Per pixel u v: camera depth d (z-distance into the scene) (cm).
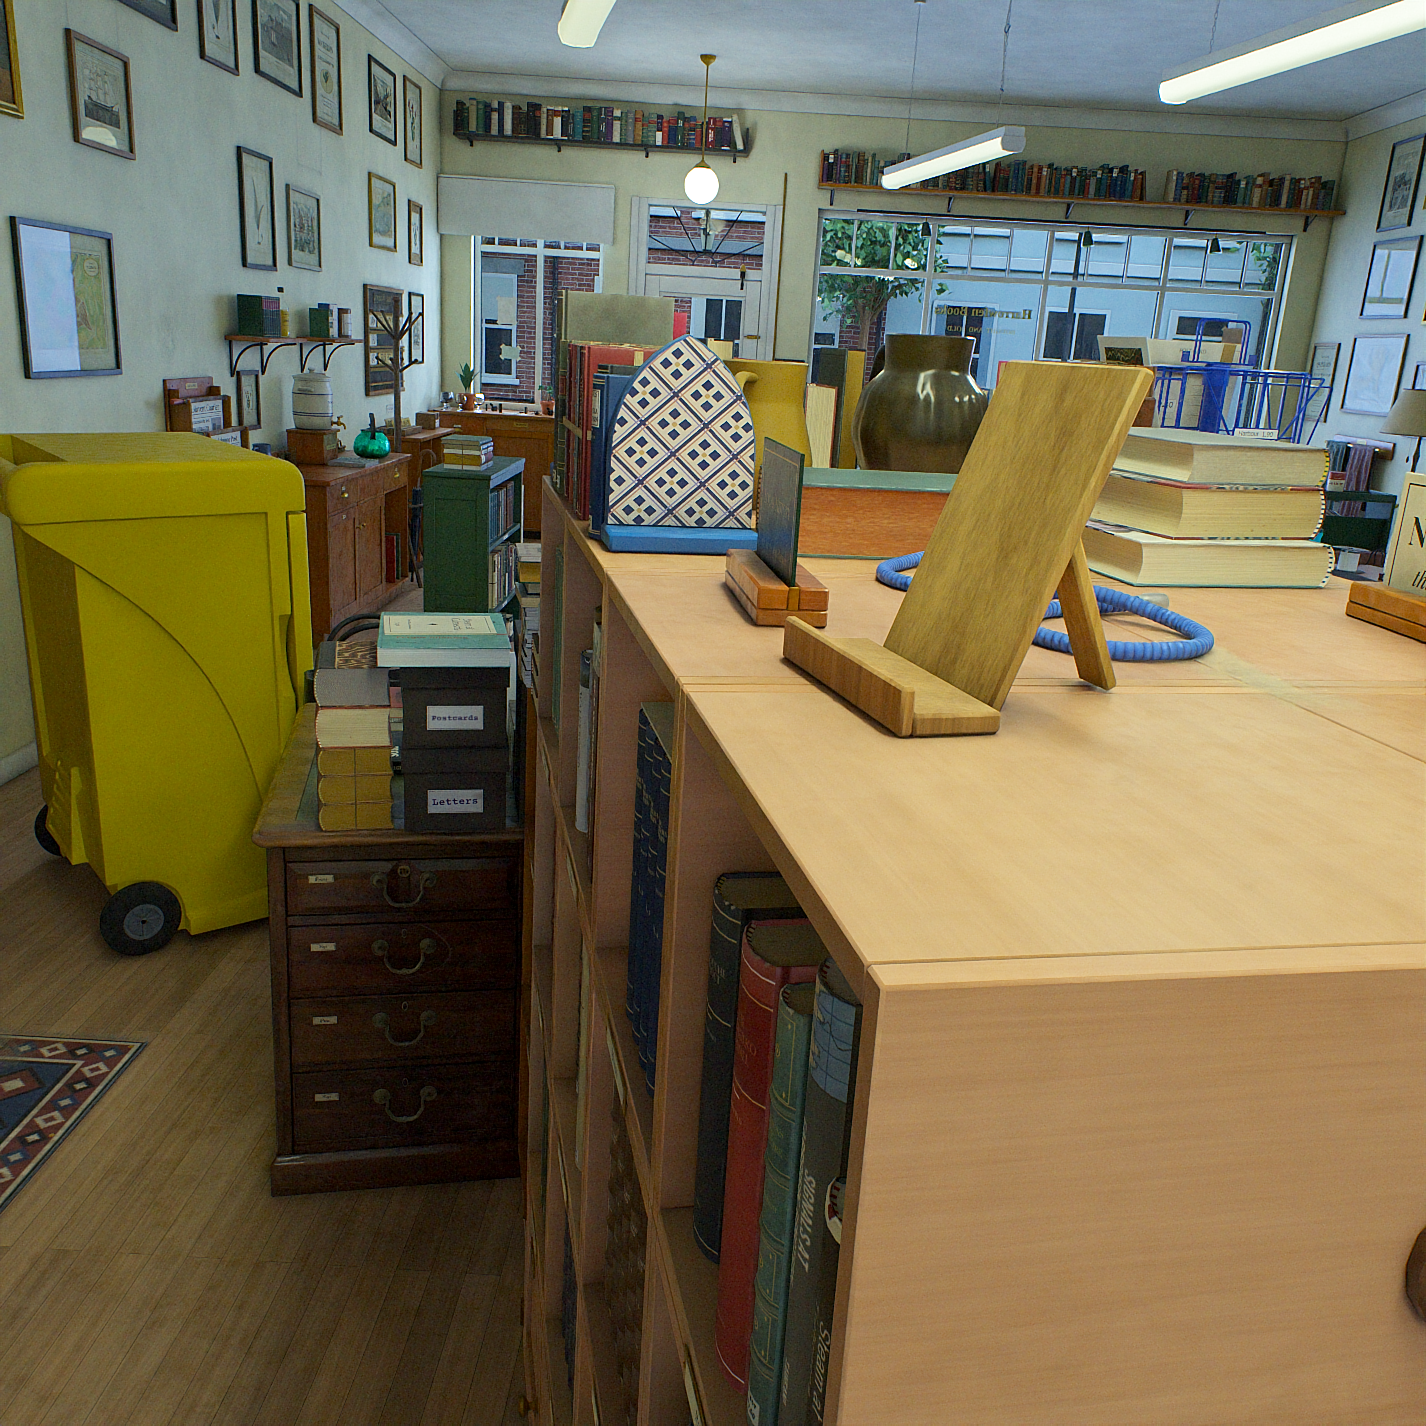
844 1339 43.4
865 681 68.6
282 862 239.2
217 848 356.5
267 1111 283.8
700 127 1011.2
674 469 118.4
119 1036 309.5
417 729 234.6
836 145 1030.3
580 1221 125.1
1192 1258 45.2
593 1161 120.1
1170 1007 42.0
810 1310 57.1
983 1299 43.9
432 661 228.3
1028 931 44.1
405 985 250.8
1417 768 65.6
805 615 89.0
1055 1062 41.7
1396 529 103.9
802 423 149.3
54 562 343.8
